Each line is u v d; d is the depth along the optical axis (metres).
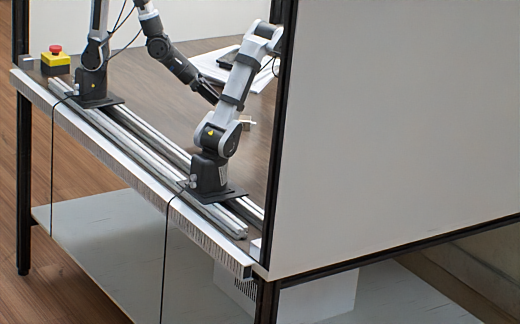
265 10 3.899
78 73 3.055
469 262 3.467
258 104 3.276
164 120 3.098
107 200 3.741
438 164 2.559
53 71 3.327
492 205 2.740
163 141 2.889
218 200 2.593
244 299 3.178
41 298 3.574
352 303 3.229
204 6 3.742
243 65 2.586
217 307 3.190
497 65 2.542
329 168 2.357
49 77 3.320
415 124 2.460
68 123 3.058
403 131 2.446
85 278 3.712
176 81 3.389
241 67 2.587
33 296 3.581
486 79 2.539
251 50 2.583
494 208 2.750
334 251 2.469
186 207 2.630
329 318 3.192
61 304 3.553
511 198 2.774
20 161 3.513
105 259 3.381
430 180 2.565
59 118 3.104
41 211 3.626
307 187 2.341
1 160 4.485
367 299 3.309
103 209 3.679
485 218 2.754
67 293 3.616
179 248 3.486
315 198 2.368
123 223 3.603
